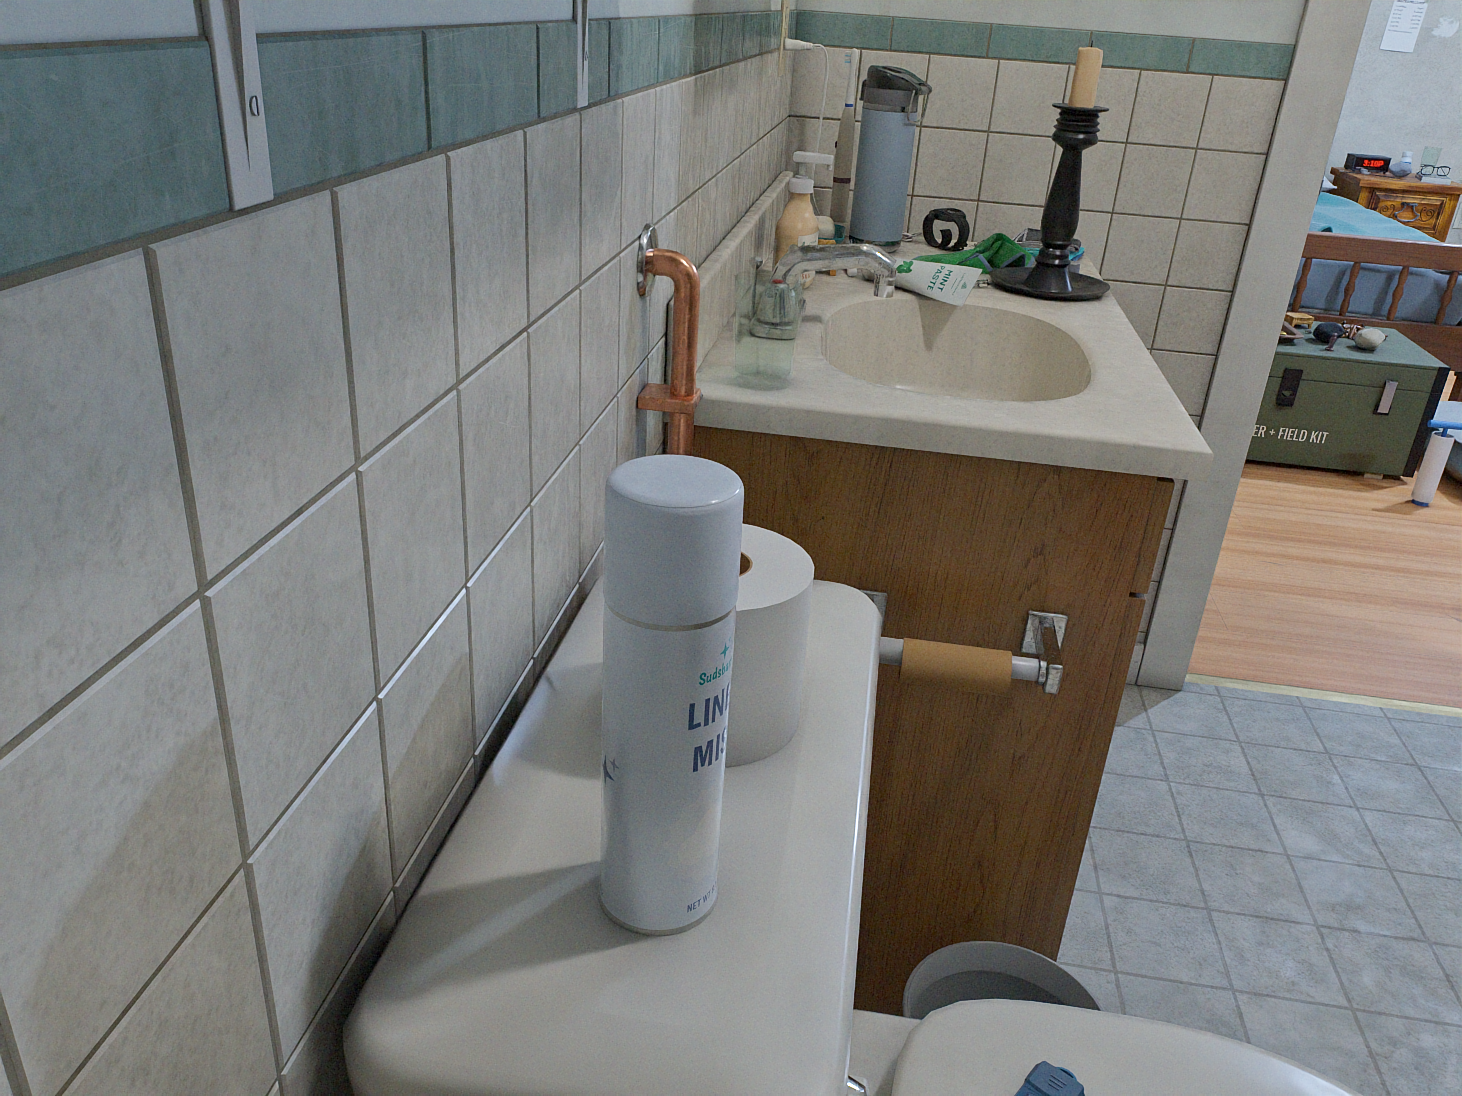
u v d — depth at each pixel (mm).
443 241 510
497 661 663
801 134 1875
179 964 368
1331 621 2483
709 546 440
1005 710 1174
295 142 377
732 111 1276
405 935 515
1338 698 2194
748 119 1407
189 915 370
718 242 1290
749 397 1068
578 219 719
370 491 466
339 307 421
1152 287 1895
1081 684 1148
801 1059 468
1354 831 1835
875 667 761
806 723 680
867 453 1078
